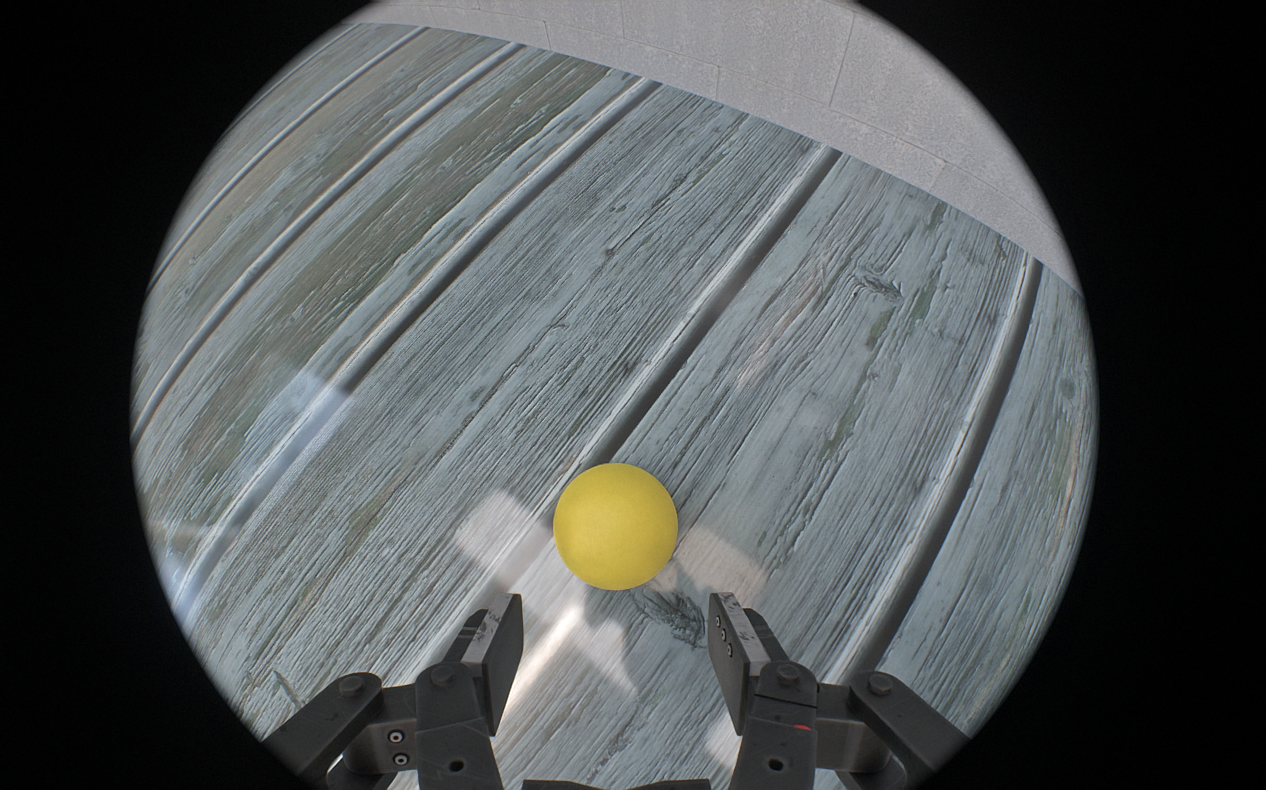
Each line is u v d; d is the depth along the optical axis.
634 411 0.274
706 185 0.331
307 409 0.300
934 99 0.246
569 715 0.219
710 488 0.253
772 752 0.060
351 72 0.467
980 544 0.224
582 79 0.397
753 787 0.054
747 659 0.094
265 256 0.363
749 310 0.290
